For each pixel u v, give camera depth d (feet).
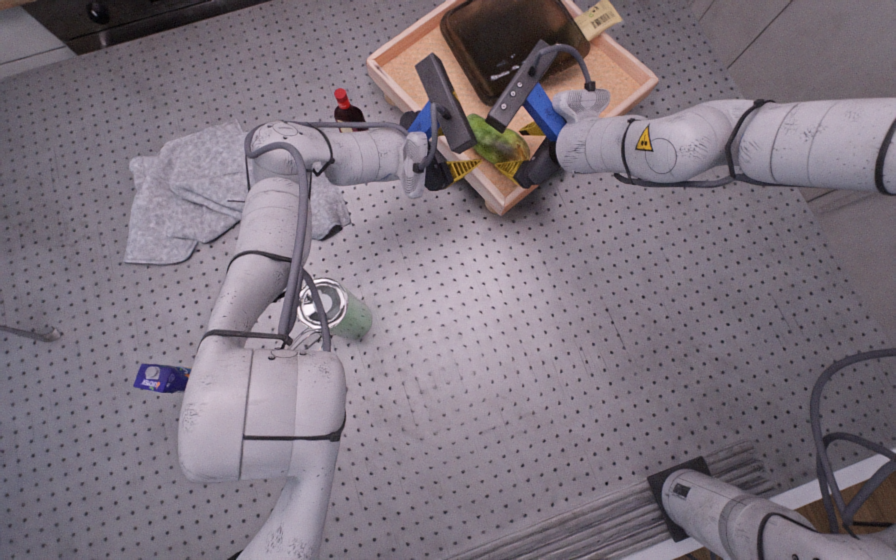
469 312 2.535
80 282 2.596
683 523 2.038
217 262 2.619
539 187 2.732
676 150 1.330
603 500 2.229
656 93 2.880
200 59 2.970
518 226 2.661
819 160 1.058
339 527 2.267
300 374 0.941
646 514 2.221
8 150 2.812
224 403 0.849
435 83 1.674
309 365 0.970
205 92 2.906
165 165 2.691
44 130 2.846
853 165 1.004
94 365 2.477
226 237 2.658
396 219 2.678
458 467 2.333
